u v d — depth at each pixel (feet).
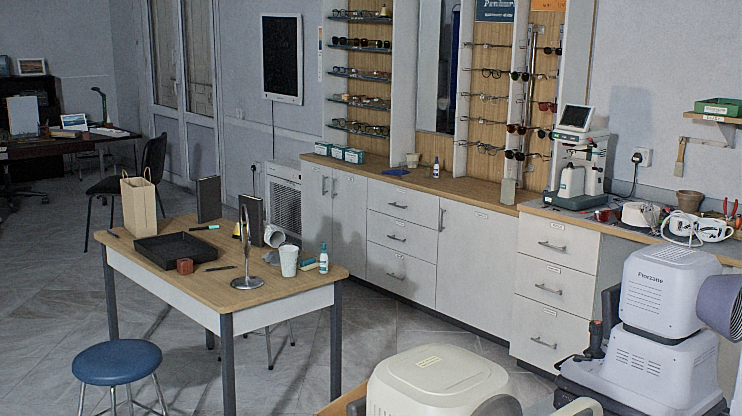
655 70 11.305
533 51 12.538
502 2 13.055
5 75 23.397
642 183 11.786
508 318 12.501
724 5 10.387
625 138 11.875
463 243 12.991
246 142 20.553
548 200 11.262
